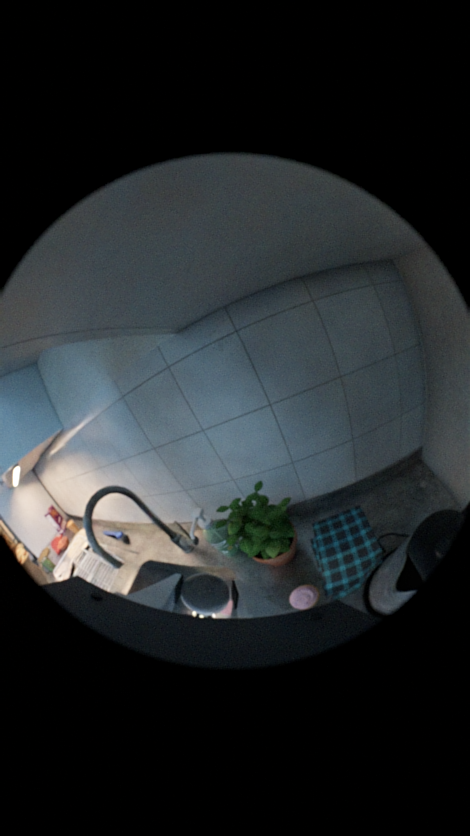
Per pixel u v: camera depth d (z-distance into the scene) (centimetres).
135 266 7.5
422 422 29.7
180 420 38.8
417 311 20.7
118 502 58.8
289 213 6.4
